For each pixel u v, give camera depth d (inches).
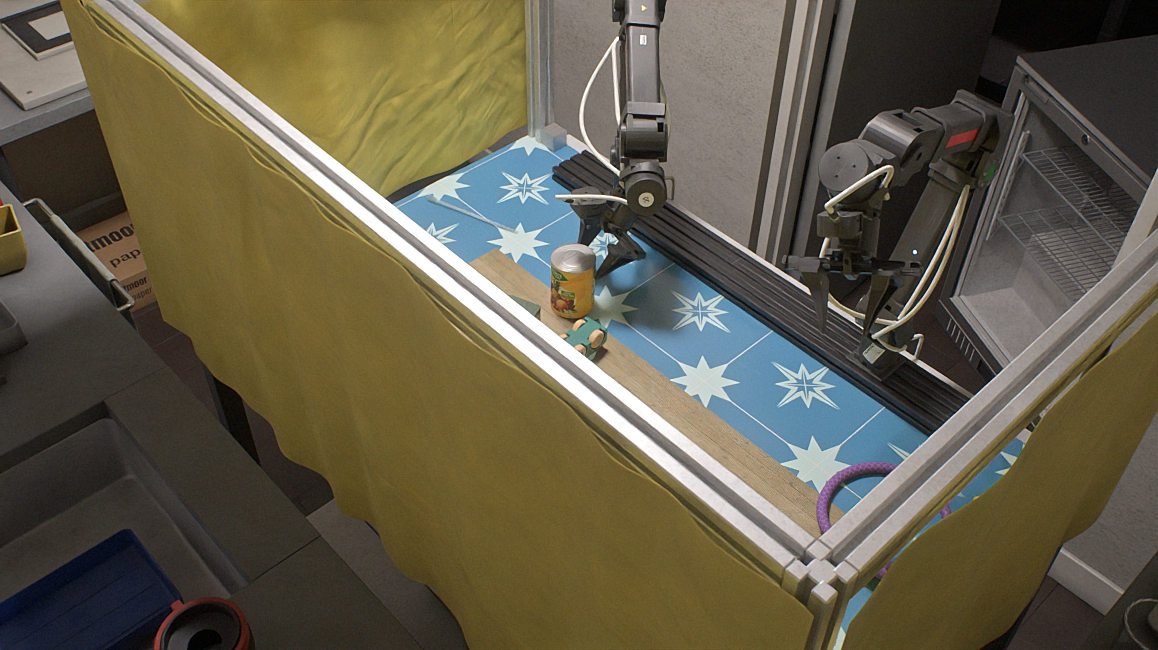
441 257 42.31
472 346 39.17
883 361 68.51
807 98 99.70
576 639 46.29
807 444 66.68
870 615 33.85
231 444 65.62
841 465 65.59
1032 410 38.77
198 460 64.71
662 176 68.13
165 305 71.35
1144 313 82.66
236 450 65.31
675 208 80.75
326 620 57.46
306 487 107.48
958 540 36.24
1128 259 43.25
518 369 39.61
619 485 36.06
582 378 38.43
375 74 75.83
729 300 75.49
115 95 57.59
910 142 53.21
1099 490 59.02
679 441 36.09
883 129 54.00
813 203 109.15
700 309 74.90
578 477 38.90
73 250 82.09
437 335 41.43
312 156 46.82
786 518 34.01
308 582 59.05
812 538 33.51
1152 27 176.25
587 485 38.27
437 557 55.70
